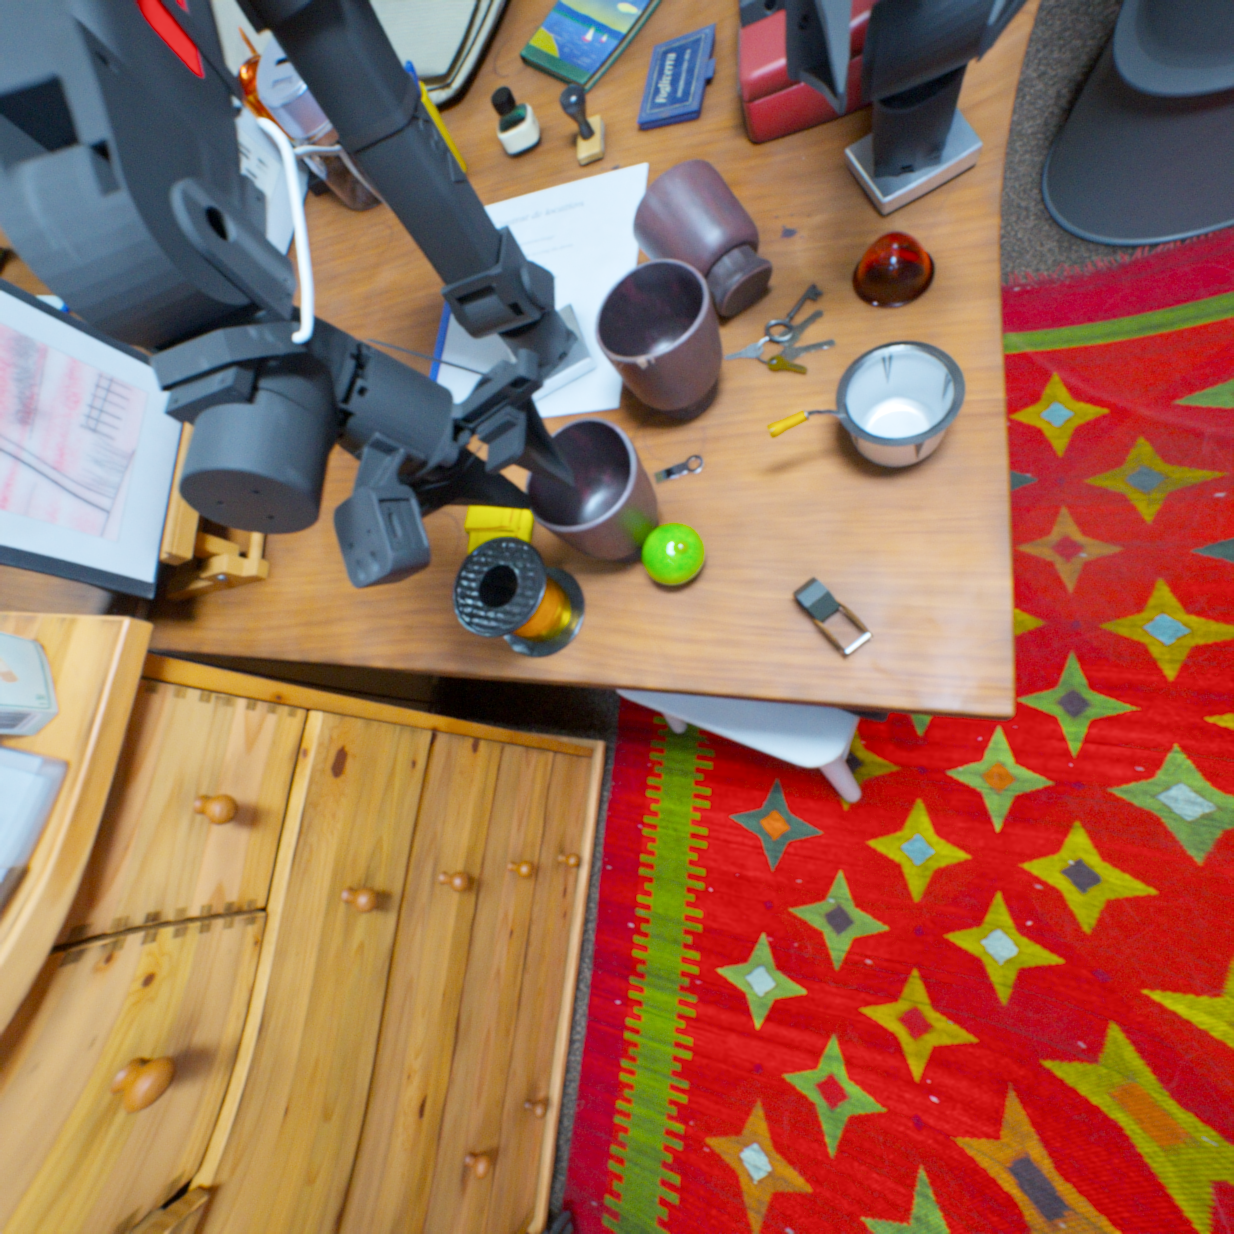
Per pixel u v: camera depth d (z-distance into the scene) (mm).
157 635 839
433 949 797
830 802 1150
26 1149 442
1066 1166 931
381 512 333
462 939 853
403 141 439
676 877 1217
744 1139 1061
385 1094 718
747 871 1173
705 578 566
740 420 594
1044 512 1136
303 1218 618
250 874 563
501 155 830
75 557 632
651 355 503
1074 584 1089
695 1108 1100
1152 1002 932
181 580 811
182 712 504
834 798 1149
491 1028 930
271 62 799
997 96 581
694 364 526
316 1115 618
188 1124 519
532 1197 1066
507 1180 988
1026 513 1147
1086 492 1118
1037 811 1026
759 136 660
